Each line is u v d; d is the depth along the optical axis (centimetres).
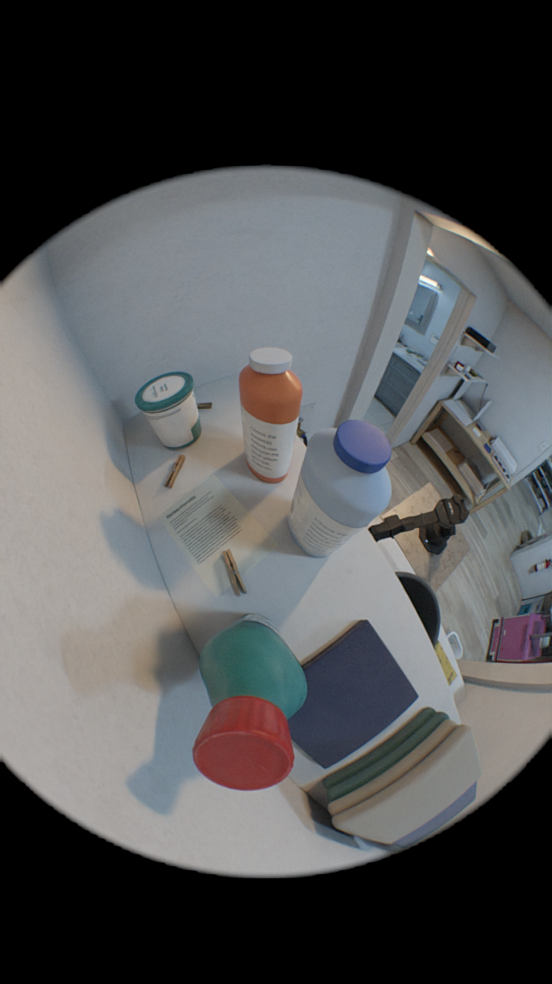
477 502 178.0
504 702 28.2
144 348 32.4
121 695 9.7
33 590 7.4
